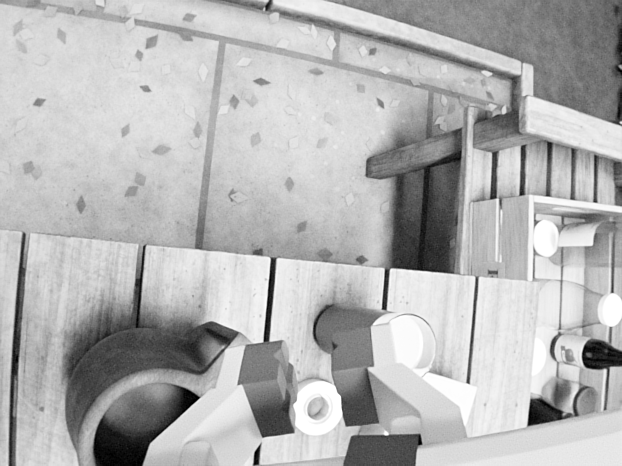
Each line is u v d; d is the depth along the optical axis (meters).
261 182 1.332
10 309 0.467
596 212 0.982
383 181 1.456
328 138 1.402
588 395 0.980
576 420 0.082
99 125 1.194
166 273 0.522
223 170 1.298
